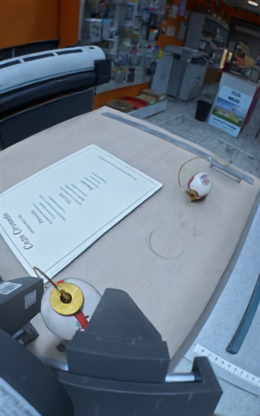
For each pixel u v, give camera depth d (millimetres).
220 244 351
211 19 3295
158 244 340
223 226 380
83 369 56
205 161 523
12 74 1071
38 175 411
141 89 2964
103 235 340
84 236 327
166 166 485
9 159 452
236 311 219
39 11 1348
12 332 95
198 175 400
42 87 1295
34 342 214
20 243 302
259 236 303
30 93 1242
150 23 1954
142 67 2608
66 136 537
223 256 334
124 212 368
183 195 424
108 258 313
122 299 121
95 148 494
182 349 208
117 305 112
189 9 2959
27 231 319
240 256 274
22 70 1113
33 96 1280
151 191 411
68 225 337
